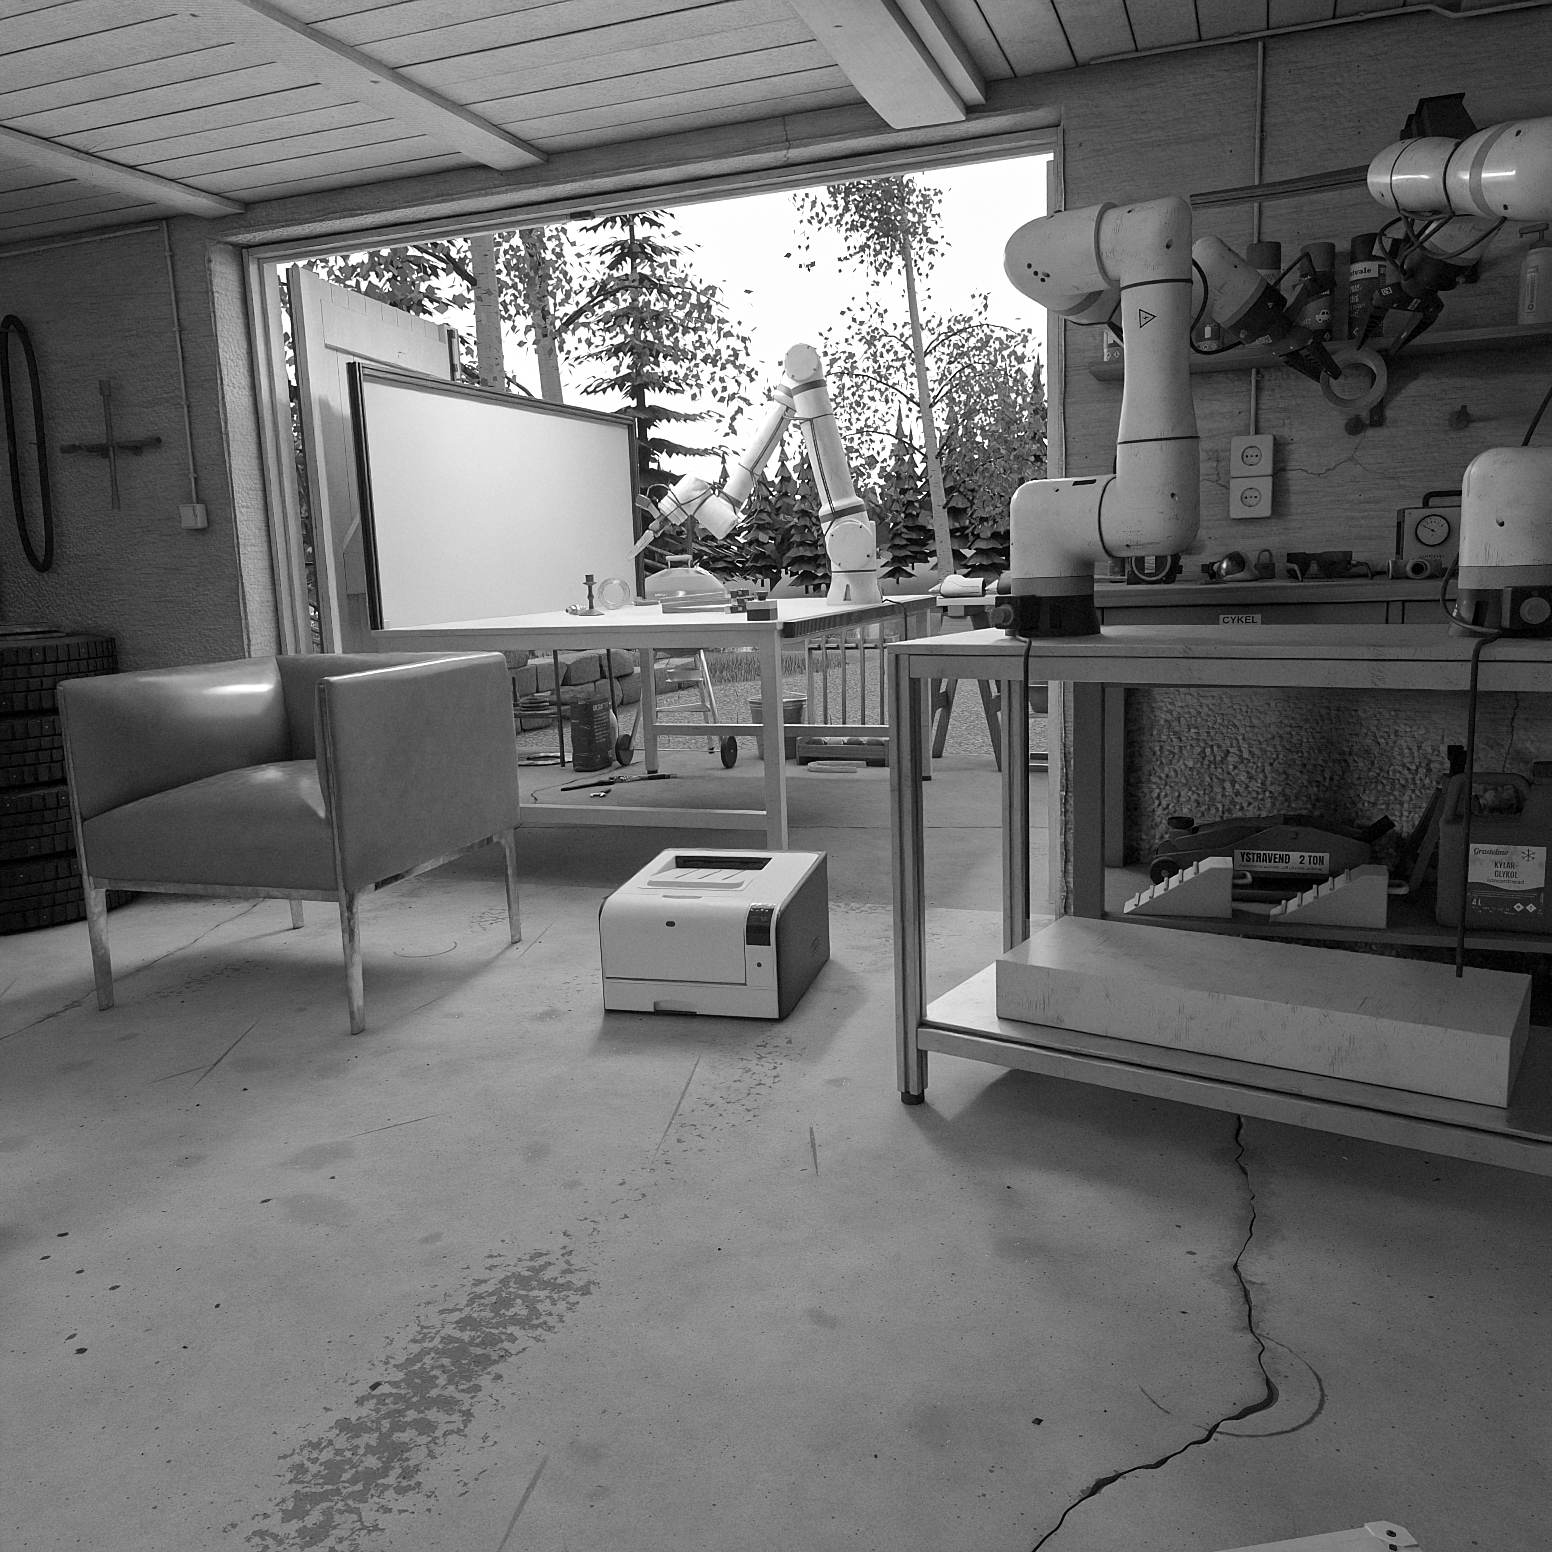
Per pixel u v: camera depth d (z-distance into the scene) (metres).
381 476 3.970
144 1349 1.586
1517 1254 1.679
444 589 4.296
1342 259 2.622
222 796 2.739
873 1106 2.204
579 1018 2.690
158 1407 1.474
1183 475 1.962
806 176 3.119
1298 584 2.289
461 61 2.578
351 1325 1.620
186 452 3.712
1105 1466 1.322
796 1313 1.610
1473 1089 1.779
